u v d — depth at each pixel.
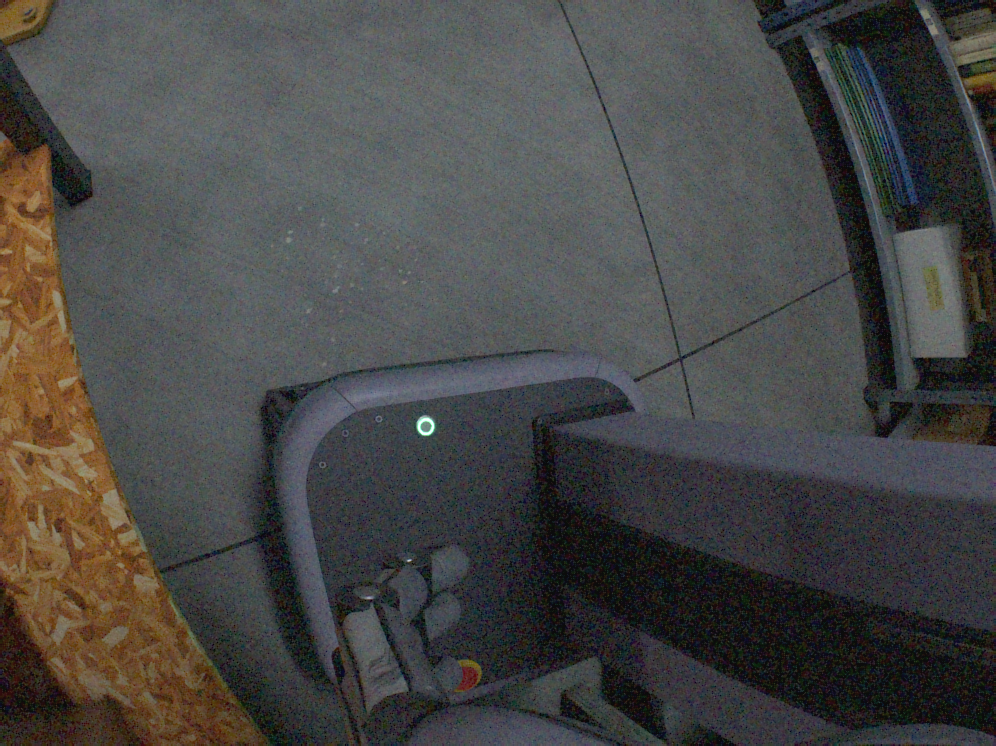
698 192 1.028
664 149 0.993
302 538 0.486
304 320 0.724
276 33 0.688
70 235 0.569
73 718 0.331
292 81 0.705
